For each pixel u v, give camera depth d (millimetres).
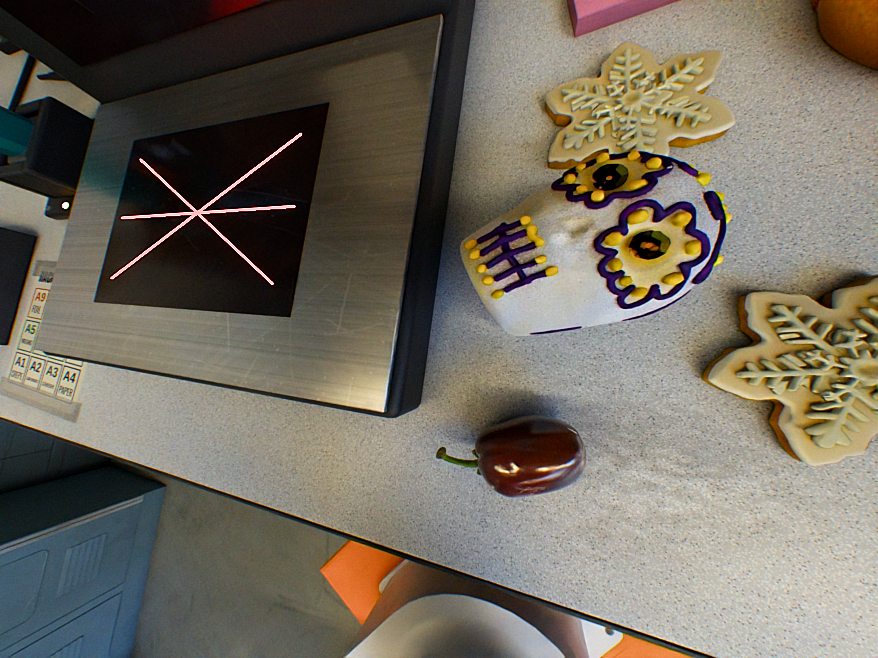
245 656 1170
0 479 1224
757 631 116
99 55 197
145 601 1360
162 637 1304
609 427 139
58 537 1085
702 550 124
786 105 135
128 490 1342
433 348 171
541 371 152
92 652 1211
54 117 253
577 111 155
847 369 108
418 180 141
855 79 129
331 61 167
